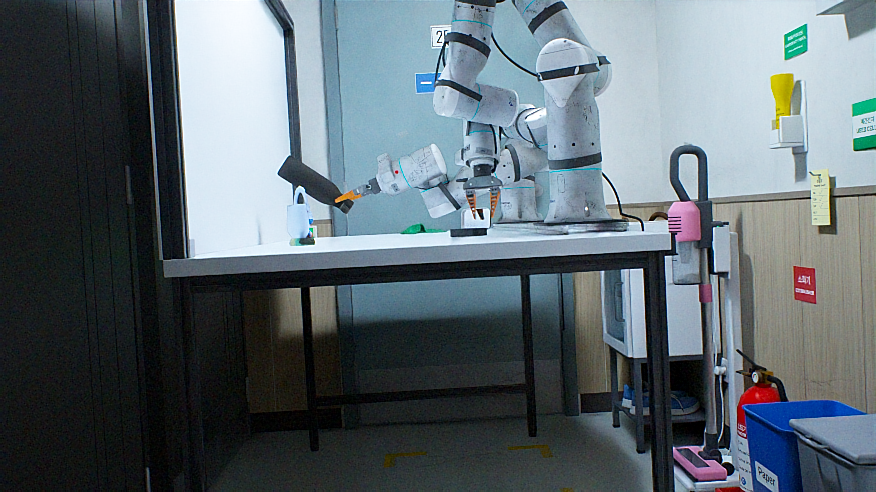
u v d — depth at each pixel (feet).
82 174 5.797
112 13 6.550
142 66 7.173
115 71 6.548
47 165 5.256
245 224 6.849
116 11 6.608
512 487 8.220
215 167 5.871
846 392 6.469
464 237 6.078
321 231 10.926
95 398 5.815
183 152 4.591
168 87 4.465
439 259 4.566
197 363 4.619
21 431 4.741
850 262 6.304
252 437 10.737
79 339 5.600
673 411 9.392
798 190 7.117
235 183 6.534
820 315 6.828
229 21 6.642
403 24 10.782
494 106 6.281
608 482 8.218
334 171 10.767
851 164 6.225
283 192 9.084
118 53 6.610
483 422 10.886
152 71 4.459
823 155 6.646
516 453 9.387
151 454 7.273
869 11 5.871
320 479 8.807
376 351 10.905
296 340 10.962
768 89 7.610
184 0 5.257
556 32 5.934
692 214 8.027
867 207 6.023
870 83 5.907
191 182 5.188
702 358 9.105
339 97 10.740
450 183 7.618
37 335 4.998
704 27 9.179
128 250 6.625
